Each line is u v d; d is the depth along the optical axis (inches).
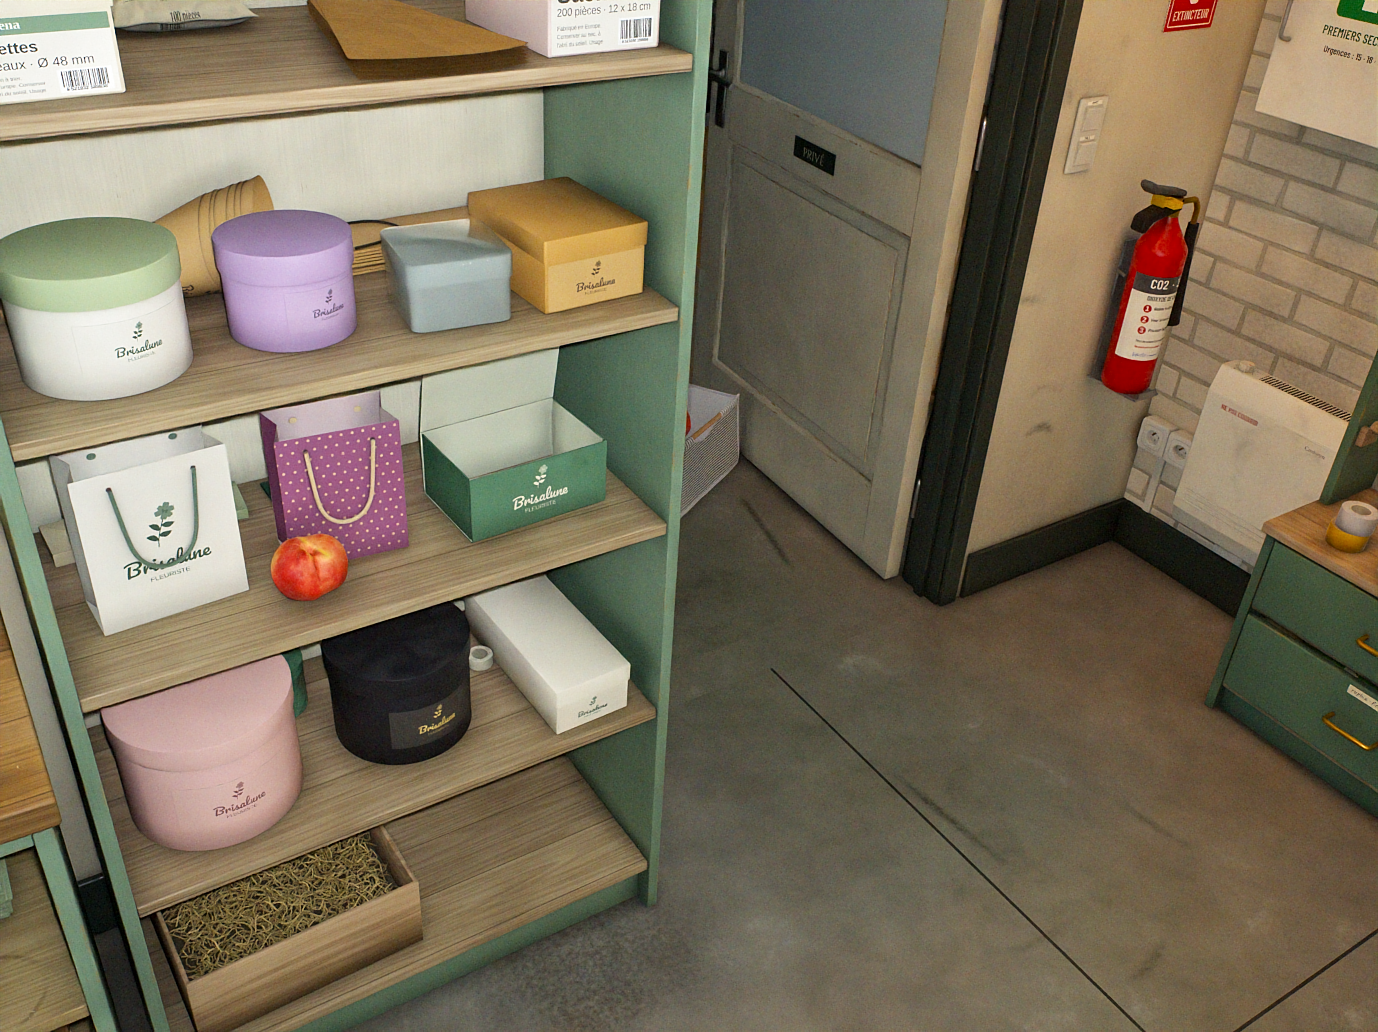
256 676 68.77
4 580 69.91
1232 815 100.45
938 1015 83.42
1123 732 108.08
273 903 77.41
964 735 106.66
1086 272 109.53
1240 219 112.10
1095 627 120.54
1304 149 105.47
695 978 84.81
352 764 73.84
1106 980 86.50
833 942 87.92
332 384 55.86
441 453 68.92
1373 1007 85.84
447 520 70.70
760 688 110.33
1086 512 128.46
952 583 120.98
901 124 107.74
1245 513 114.94
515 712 78.38
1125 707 110.88
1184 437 121.50
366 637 73.33
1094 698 111.68
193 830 66.87
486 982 83.65
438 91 51.93
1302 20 96.81
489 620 80.85
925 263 108.02
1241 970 87.82
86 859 82.18
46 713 75.37
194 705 66.57
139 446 60.77
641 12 57.00
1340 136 96.62
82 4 45.02
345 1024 79.77
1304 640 101.66
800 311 127.11
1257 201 110.41
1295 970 88.07
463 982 83.56
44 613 53.52
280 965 74.10
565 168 71.22
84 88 46.43
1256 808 101.25
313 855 80.89
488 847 87.36
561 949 86.19
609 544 70.07
